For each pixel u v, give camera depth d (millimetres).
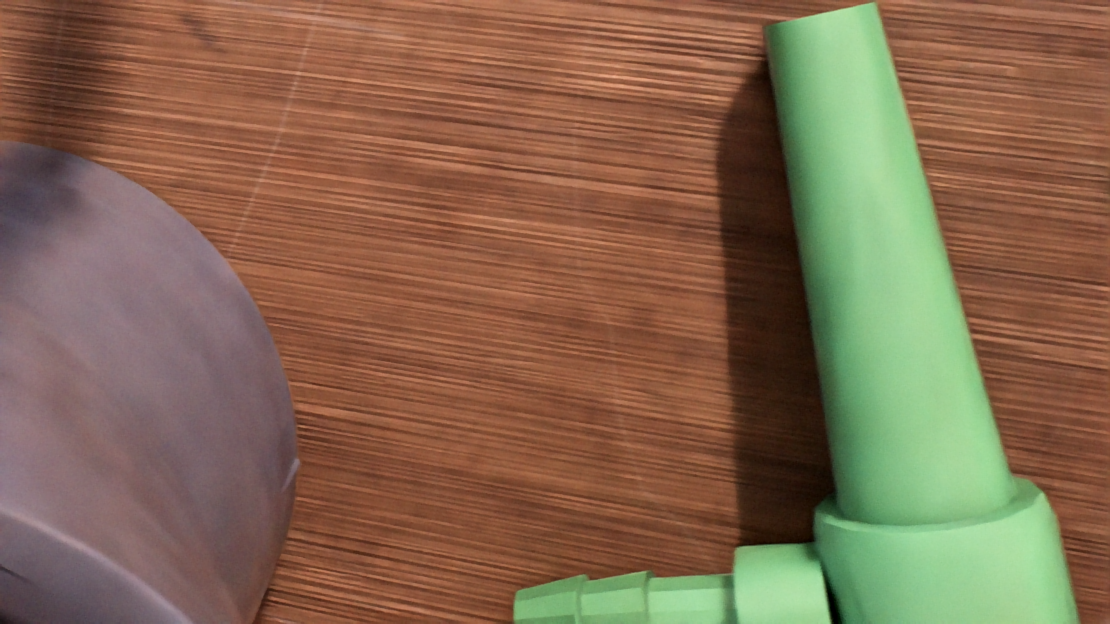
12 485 72
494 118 139
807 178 125
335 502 150
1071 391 131
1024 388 132
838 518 127
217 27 145
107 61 148
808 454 137
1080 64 126
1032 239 129
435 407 145
